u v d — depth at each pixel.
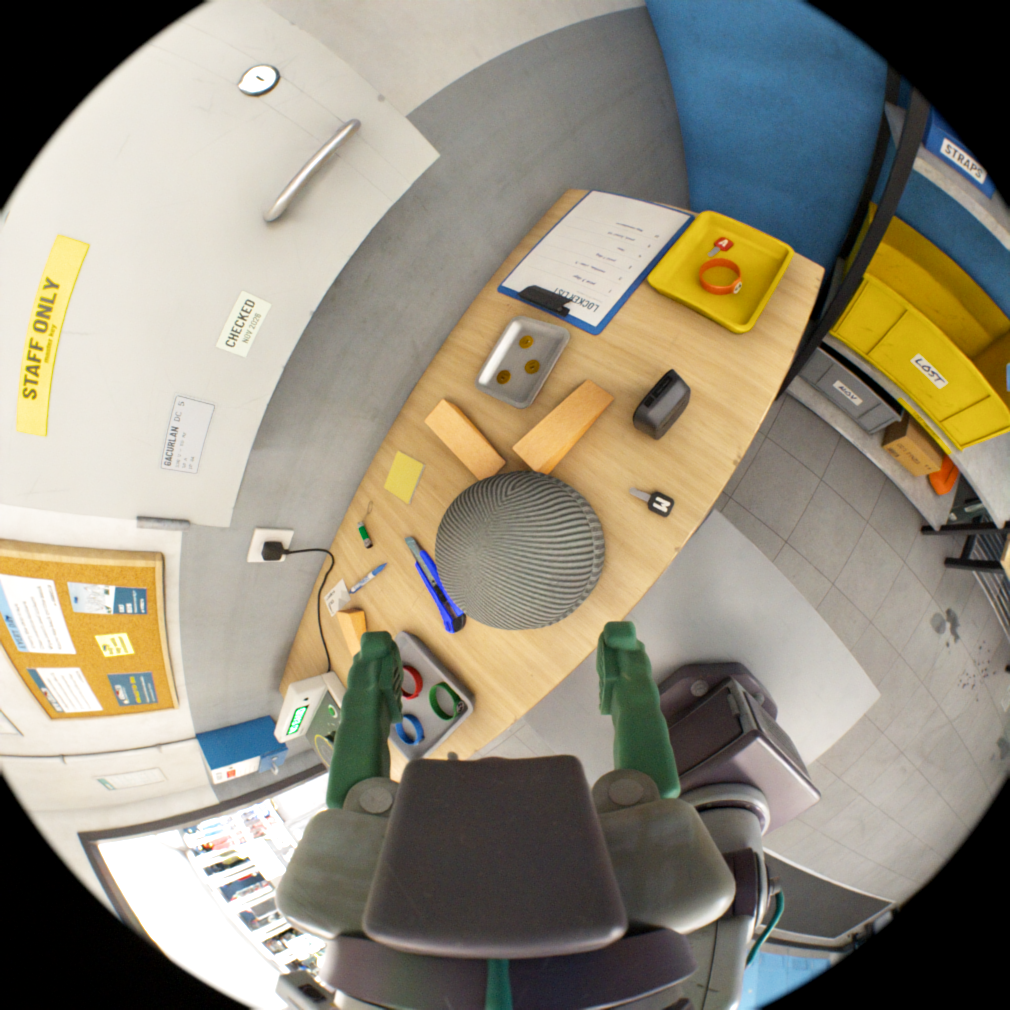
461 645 0.461
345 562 0.609
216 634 0.483
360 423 0.527
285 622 0.650
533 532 0.287
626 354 0.393
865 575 0.714
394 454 0.568
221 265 0.135
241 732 0.655
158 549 0.314
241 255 0.142
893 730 0.427
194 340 0.152
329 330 0.382
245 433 0.234
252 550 0.472
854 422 0.703
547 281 0.457
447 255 0.430
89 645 0.193
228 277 0.145
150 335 0.119
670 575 0.426
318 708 0.576
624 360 0.394
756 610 0.357
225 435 0.218
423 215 0.352
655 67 0.246
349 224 0.187
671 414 0.313
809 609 0.315
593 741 0.436
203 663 0.476
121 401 0.121
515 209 0.440
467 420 0.483
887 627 0.608
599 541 0.340
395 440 0.572
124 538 0.253
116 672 0.251
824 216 0.394
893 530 0.658
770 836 0.582
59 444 0.078
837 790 0.490
